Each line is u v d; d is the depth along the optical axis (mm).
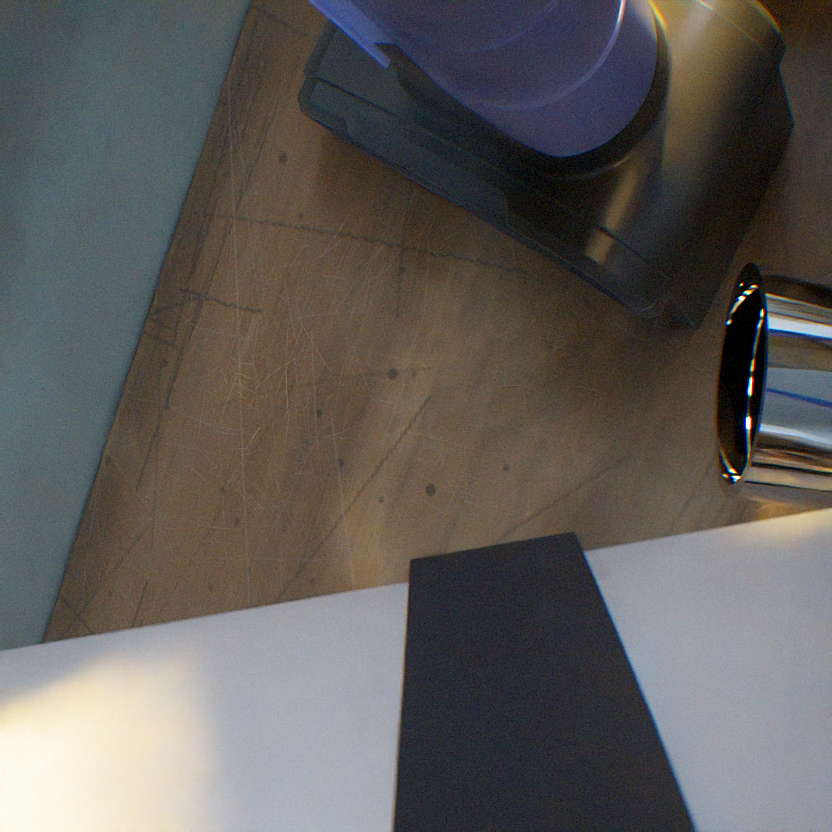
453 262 231
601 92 151
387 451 240
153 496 273
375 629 62
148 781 51
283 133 253
